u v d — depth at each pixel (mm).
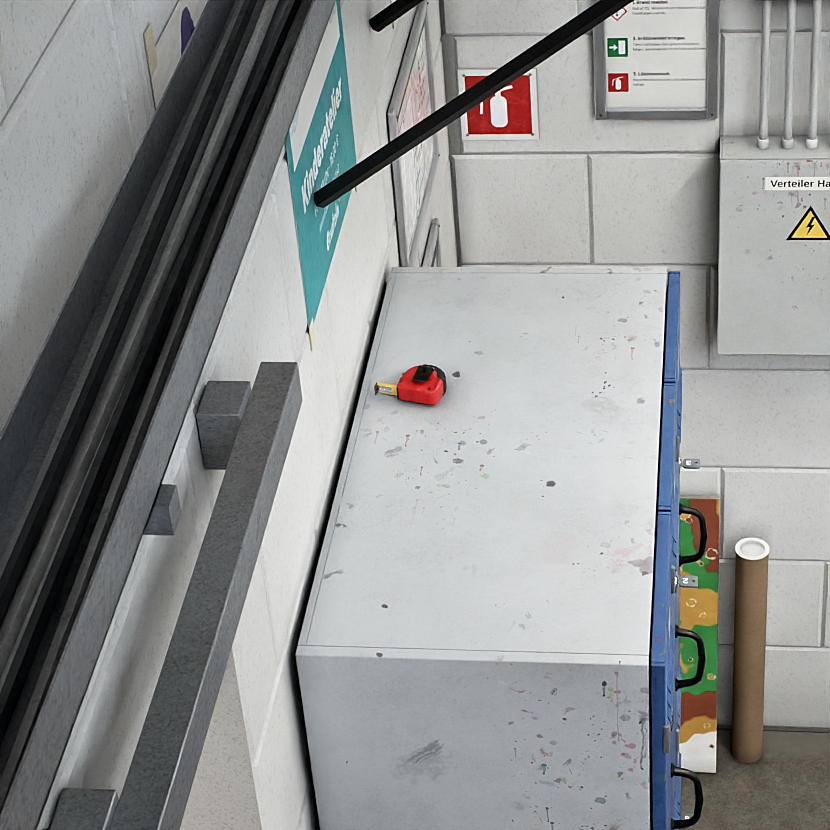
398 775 2631
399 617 2574
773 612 4609
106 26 1754
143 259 1565
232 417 2067
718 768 4734
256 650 2367
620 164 4006
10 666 1203
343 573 2651
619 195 4046
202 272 1569
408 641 2537
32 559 1299
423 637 2541
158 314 1501
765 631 4537
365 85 3055
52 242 1618
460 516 2729
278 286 2461
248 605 2324
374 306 3160
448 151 4019
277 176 2465
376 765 2625
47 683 1202
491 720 2555
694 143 3961
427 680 2529
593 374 2974
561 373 2982
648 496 2735
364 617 2579
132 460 1378
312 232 2656
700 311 4177
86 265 1532
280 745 2507
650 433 2848
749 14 3795
